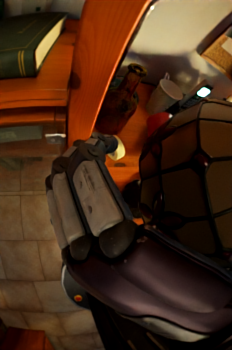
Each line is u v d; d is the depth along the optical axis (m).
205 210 0.073
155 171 0.111
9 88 0.110
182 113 0.114
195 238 0.082
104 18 0.061
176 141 0.098
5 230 0.738
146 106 0.416
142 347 0.216
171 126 0.111
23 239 0.776
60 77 0.136
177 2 0.148
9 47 0.079
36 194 0.889
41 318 0.606
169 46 0.309
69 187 0.054
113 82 0.355
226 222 0.066
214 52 0.292
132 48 0.322
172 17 0.202
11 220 0.775
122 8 0.053
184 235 0.089
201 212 0.075
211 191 0.071
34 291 0.681
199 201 0.076
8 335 0.310
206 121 0.083
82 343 0.611
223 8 0.114
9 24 0.084
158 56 0.353
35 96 0.131
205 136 0.079
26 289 0.662
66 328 0.641
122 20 0.064
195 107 0.101
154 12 0.193
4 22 0.081
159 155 0.108
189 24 0.214
